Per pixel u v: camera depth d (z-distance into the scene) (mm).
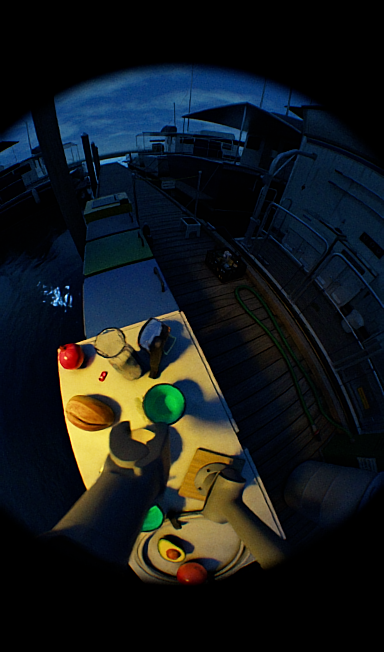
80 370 444
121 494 85
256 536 78
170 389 393
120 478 104
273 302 1536
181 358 489
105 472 111
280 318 1501
